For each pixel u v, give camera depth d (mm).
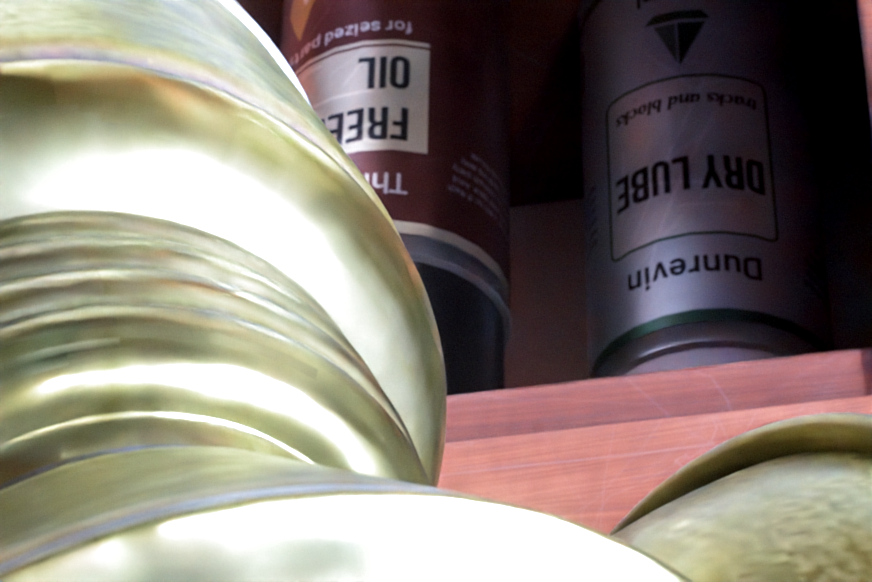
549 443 385
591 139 554
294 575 87
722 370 389
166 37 140
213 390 119
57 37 135
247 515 87
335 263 137
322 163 139
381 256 141
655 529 143
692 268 510
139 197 131
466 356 487
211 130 134
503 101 541
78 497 100
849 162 630
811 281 519
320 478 93
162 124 132
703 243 513
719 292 505
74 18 138
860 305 605
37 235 127
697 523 142
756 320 502
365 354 139
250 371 120
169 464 103
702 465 158
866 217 620
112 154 130
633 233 523
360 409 124
